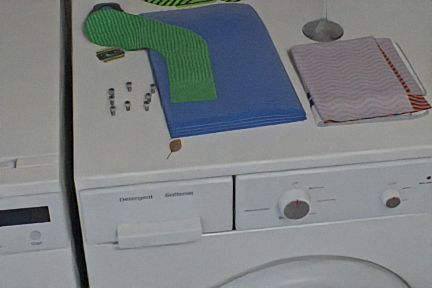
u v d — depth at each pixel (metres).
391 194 1.308
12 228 1.270
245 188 1.280
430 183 1.322
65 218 1.281
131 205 1.272
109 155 1.269
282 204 1.286
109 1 1.604
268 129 1.312
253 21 1.507
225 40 1.460
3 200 1.237
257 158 1.261
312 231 1.359
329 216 1.338
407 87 1.358
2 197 1.238
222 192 1.279
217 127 1.301
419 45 1.483
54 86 1.402
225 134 1.304
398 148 1.276
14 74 1.428
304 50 1.432
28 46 1.492
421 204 1.347
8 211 1.248
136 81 1.410
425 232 1.393
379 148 1.275
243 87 1.357
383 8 1.576
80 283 1.472
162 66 1.405
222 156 1.265
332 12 1.567
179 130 1.290
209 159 1.260
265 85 1.363
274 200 1.302
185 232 1.283
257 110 1.312
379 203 1.334
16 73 1.430
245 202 1.297
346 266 1.389
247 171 1.262
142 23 1.487
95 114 1.344
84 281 1.580
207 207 1.294
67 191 1.367
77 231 1.514
